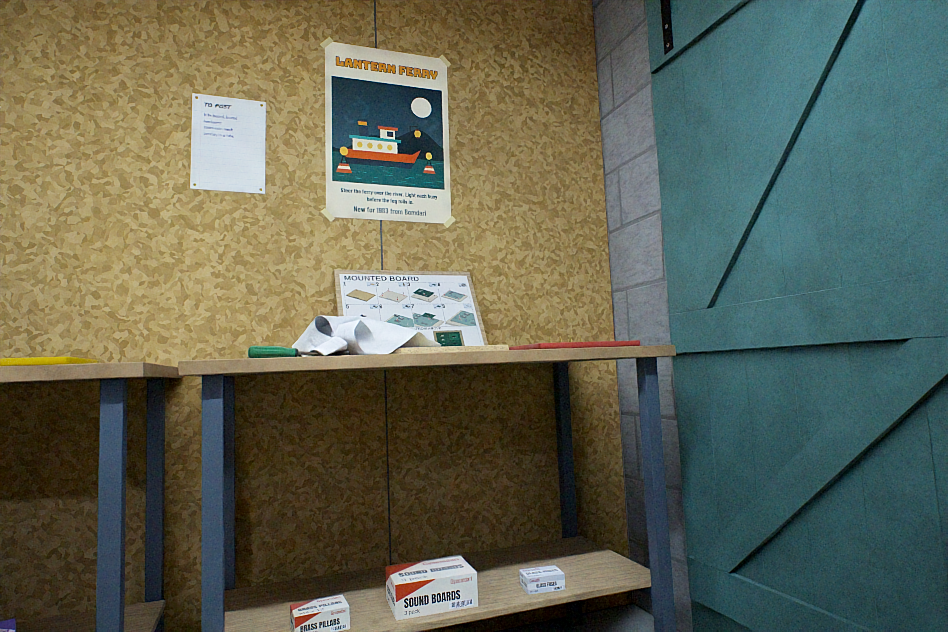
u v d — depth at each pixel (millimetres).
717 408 1658
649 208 2008
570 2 2303
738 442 1586
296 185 1877
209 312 1753
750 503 1525
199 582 1670
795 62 1386
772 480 1459
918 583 1152
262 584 1724
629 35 2112
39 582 1547
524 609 1434
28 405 1580
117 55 1743
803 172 1389
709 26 1651
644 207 2034
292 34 1924
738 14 1574
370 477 1859
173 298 1724
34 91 1662
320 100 1932
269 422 1776
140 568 1626
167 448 1679
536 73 2217
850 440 1264
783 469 1427
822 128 1341
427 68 2068
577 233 2204
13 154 1629
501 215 2106
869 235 1239
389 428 1894
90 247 1667
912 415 1160
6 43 1651
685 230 1778
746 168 1529
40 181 1643
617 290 2197
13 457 1557
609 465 2146
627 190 2128
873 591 1238
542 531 2032
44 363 1130
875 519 1232
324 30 1961
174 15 1808
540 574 1517
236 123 1834
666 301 1928
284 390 1800
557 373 2035
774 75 1465
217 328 1755
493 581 1594
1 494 1540
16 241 1610
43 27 1686
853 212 1272
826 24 1309
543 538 2031
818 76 1329
